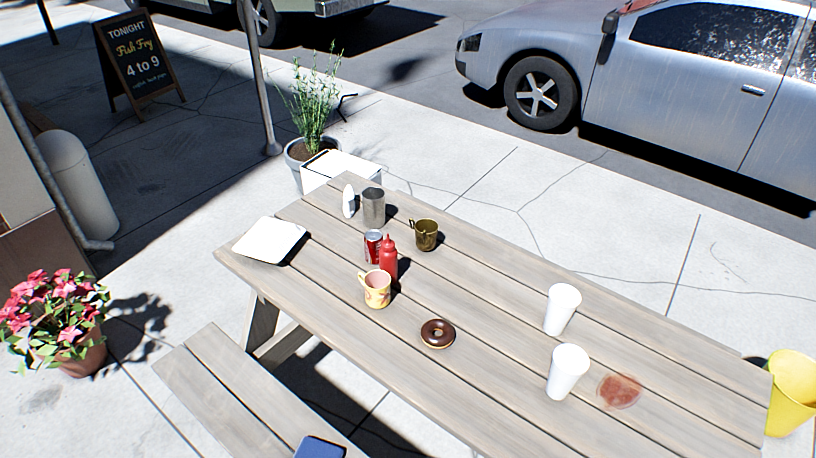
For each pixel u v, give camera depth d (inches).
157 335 87.80
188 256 105.86
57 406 74.36
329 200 74.89
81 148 97.66
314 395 79.15
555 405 47.21
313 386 80.54
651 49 122.15
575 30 133.87
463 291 59.85
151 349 85.14
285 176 133.25
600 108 139.25
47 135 92.31
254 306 64.08
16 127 77.48
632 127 136.16
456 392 48.35
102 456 68.24
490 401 47.56
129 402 76.15
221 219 117.01
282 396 60.79
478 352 52.43
